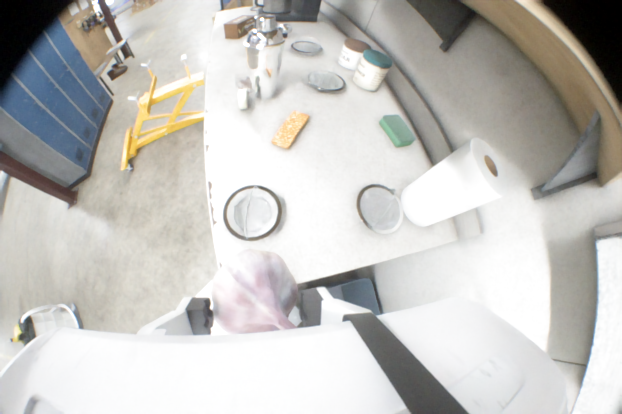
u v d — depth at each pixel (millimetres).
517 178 246
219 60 418
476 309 65
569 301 153
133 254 1156
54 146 523
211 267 1239
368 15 356
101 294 1073
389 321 64
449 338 52
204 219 1259
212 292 105
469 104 282
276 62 300
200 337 54
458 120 339
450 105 337
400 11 243
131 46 1245
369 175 434
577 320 126
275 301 106
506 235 316
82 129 818
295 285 124
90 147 1015
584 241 112
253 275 103
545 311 217
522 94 137
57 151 579
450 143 399
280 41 249
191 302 91
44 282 902
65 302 969
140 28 1295
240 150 398
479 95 241
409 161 458
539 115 126
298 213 402
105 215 1129
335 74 435
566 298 162
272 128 413
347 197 420
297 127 406
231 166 392
